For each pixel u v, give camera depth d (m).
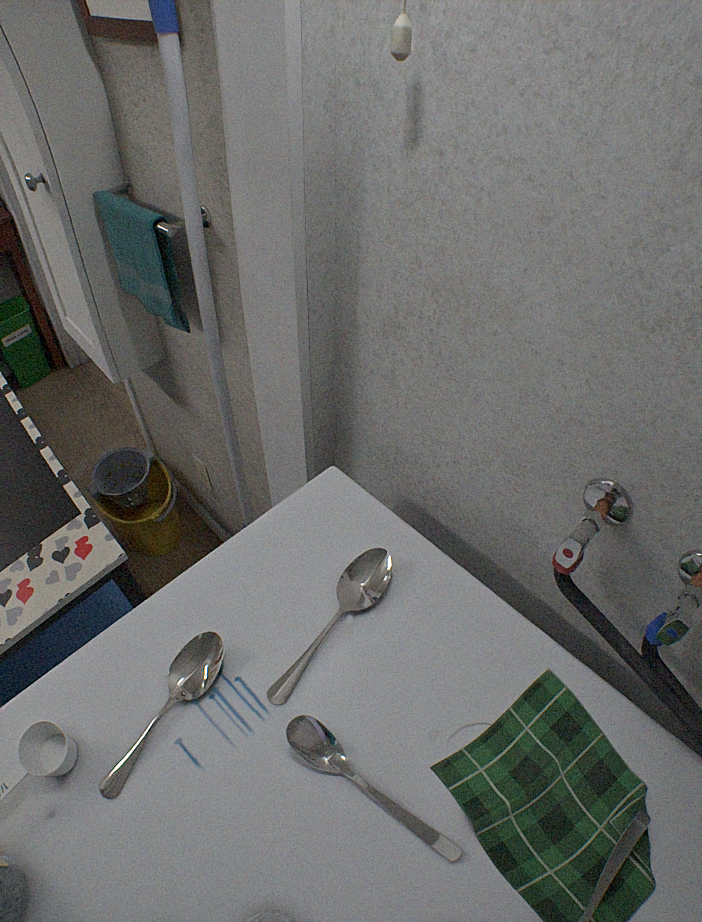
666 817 0.414
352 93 0.415
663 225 0.301
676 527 0.430
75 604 0.867
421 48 0.342
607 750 0.461
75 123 0.719
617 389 0.407
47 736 0.450
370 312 0.588
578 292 0.384
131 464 1.698
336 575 0.595
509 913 0.369
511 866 0.393
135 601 1.003
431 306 0.514
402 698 0.505
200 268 0.679
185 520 1.812
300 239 0.523
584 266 0.367
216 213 0.697
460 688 0.511
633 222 0.316
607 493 0.468
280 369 0.692
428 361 0.565
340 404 0.747
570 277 0.382
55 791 0.420
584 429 0.458
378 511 0.653
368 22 0.357
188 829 0.411
